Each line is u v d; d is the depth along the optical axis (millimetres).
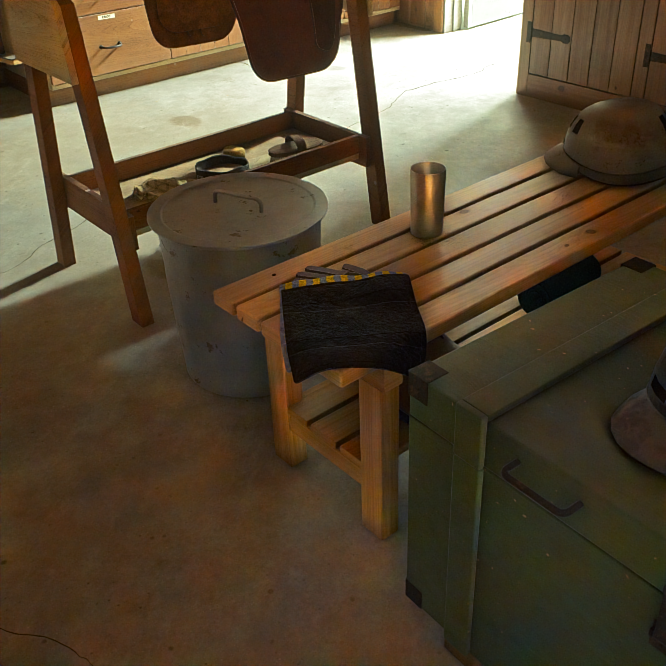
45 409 2049
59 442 1942
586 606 1098
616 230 1745
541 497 1041
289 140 2744
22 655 1462
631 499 997
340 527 1688
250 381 2029
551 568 1128
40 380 2152
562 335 1296
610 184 1932
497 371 1223
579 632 1129
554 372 1196
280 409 1777
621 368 1218
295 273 1637
